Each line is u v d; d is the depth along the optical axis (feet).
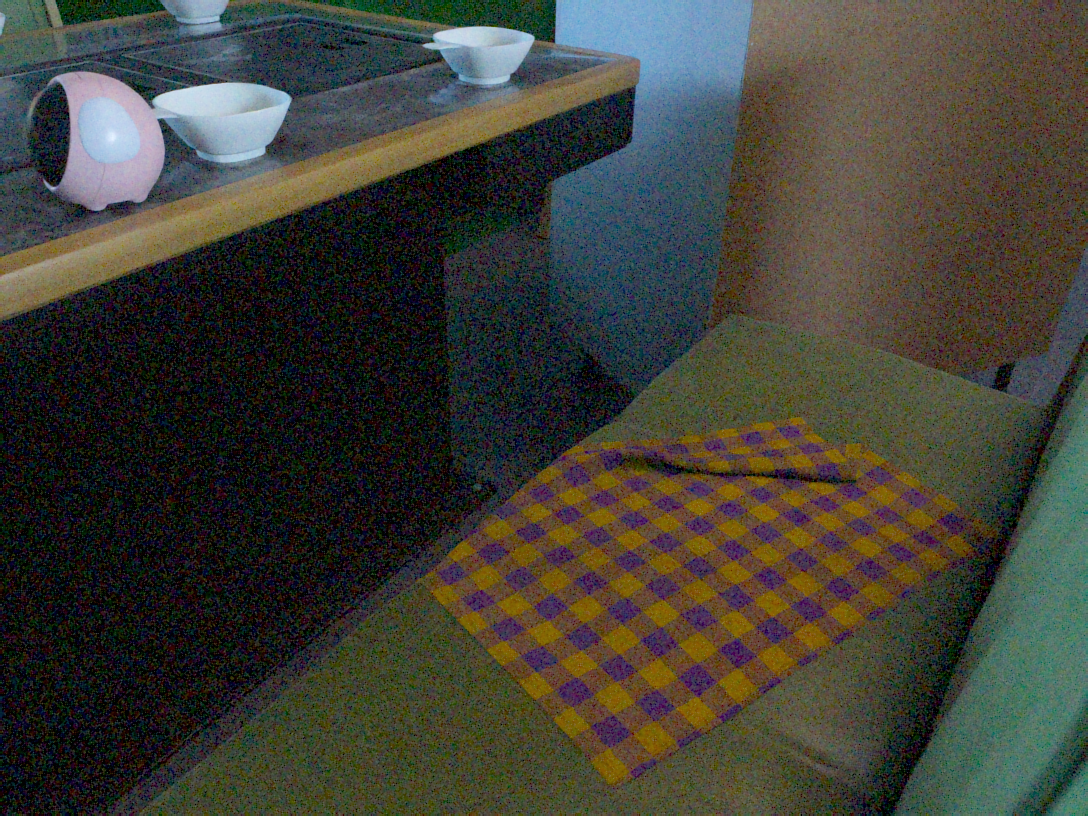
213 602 4.165
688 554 2.933
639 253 5.258
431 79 3.833
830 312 5.144
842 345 4.152
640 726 2.383
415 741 2.339
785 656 2.607
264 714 2.437
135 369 3.409
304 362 4.134
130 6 10.611
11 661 3.387
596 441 3.538
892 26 4.309
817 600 2.800
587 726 2.370
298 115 3.328
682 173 4.685
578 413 6.318
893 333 5.485
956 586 2.908
